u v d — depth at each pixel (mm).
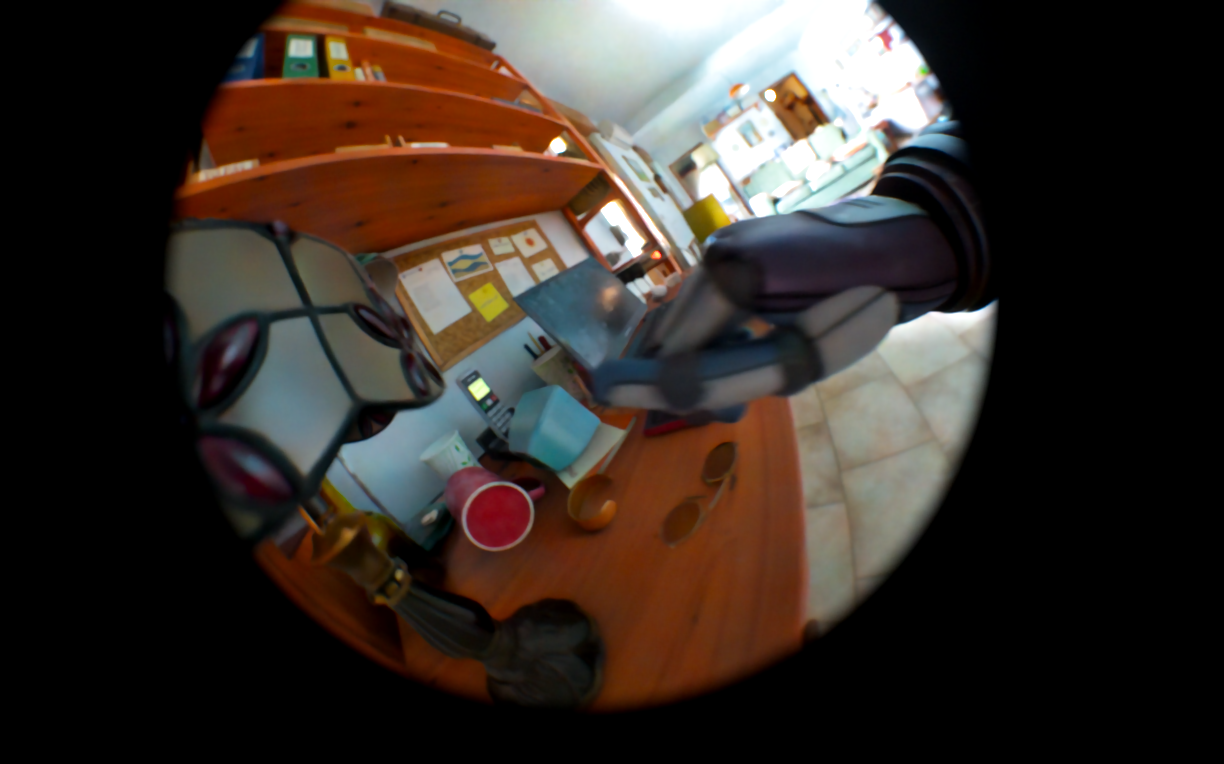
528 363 664
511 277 747
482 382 417
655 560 103
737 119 4040
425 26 523
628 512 159
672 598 71
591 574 112
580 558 131
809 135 4721
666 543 111
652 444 229
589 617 73
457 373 514
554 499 222
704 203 2911
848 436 427
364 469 279
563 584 110
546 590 108
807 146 1935
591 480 210
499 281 709
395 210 393
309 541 102
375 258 241
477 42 748
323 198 231
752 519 92
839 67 1830
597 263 679
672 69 2332
